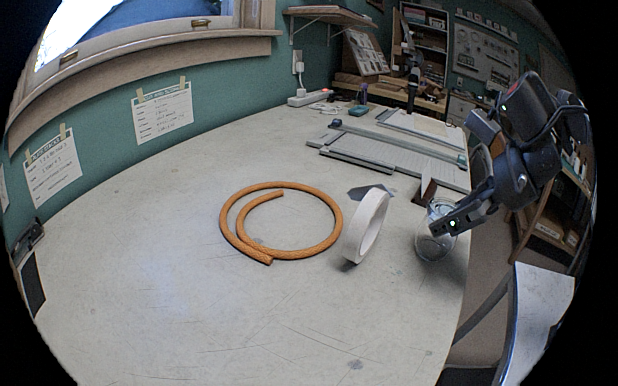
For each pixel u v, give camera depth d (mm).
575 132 83
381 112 969
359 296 287
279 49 914
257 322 252
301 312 267
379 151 620
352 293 291
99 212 387
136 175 515
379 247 361
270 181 510
